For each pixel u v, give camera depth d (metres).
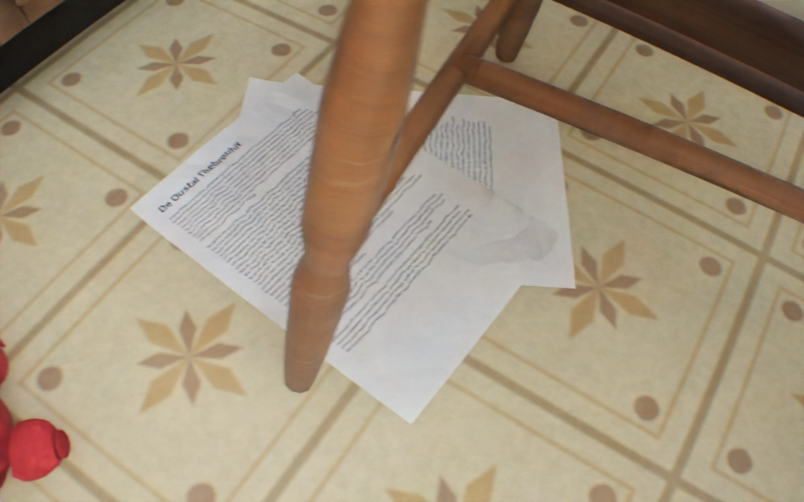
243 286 0.541
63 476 0.453
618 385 0.510
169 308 0.528
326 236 0.338
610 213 0.597
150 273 0.544
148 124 0.629
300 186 0.595
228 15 0.718
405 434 0.483
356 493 0.459
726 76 0.700
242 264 0.551
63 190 0.584
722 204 0.610
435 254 0.564
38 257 0.547
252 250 0.558
